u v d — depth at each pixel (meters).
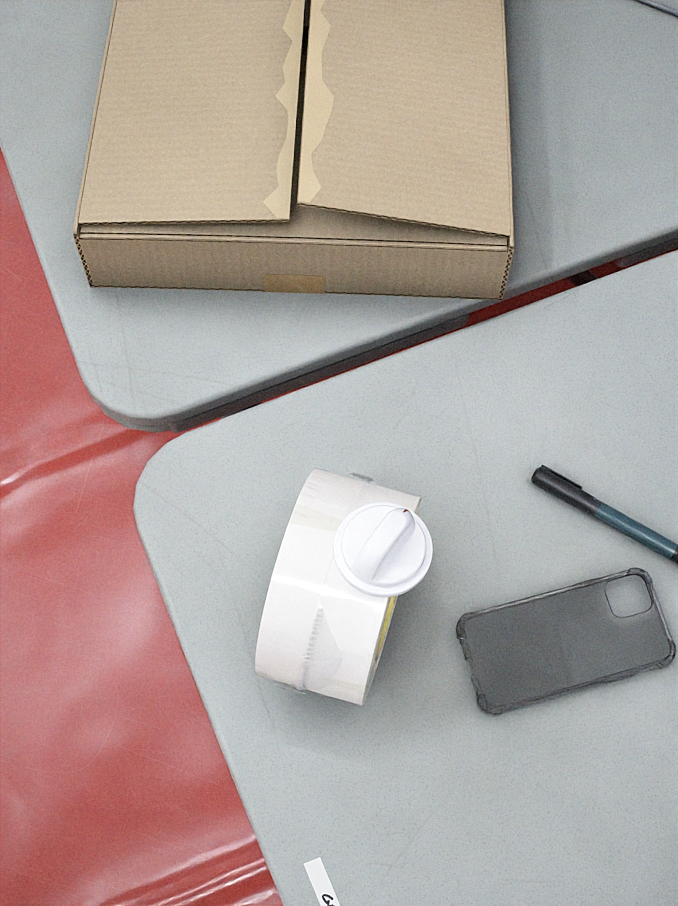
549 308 0.986
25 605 1.659
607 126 1.058
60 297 0.997
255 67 0.977
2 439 1.757
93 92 1.081
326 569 0.756
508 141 0.955
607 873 0.813
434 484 0.928
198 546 0.911
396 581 0.741
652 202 1.026
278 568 0.759
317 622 0.756
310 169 0.908
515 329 0.979
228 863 1.521
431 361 0.969
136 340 0.980
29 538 1.697
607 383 0.959
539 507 0.919
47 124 1.068
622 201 1.027
